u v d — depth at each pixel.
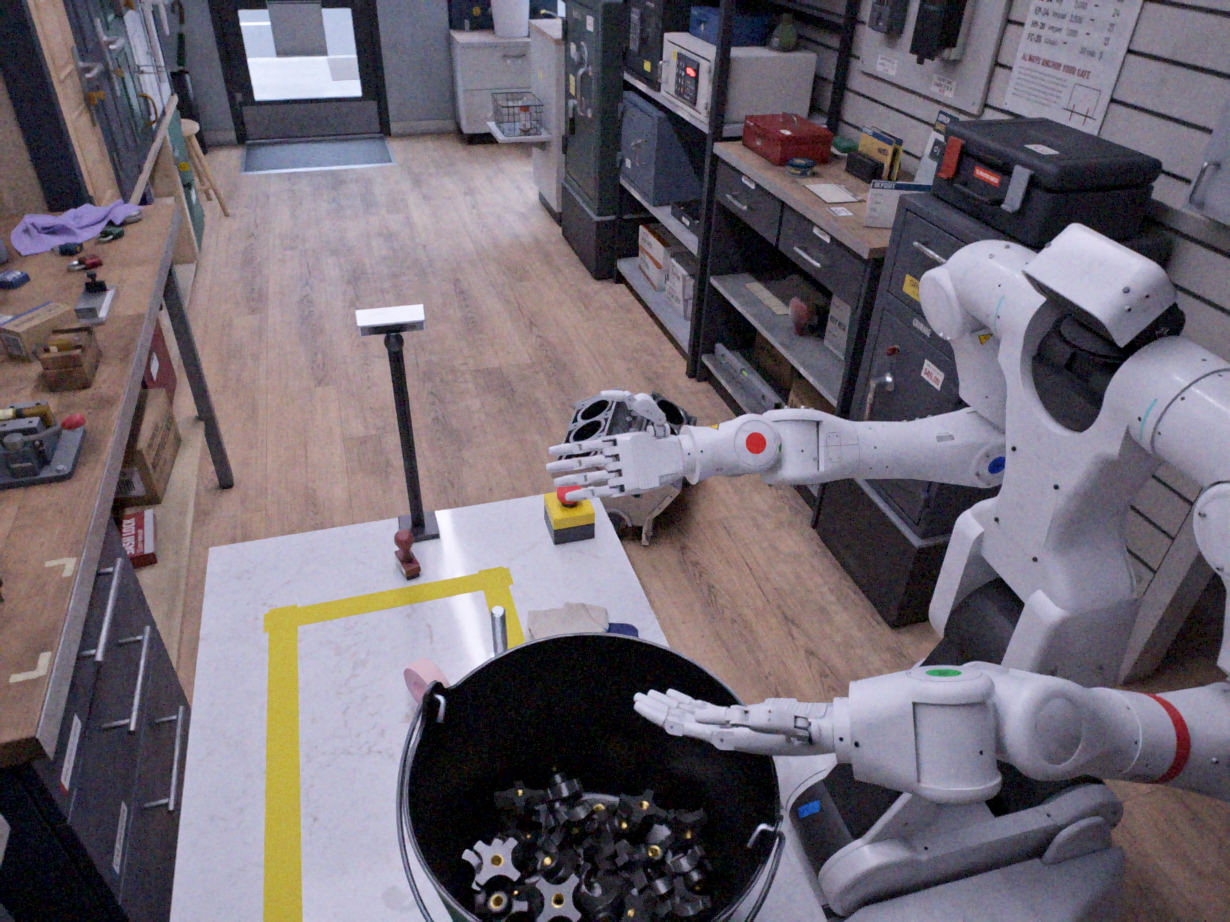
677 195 3.328
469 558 1.309
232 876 0.892
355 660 1.137
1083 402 0.849
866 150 2.468
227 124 5.467
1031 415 0.921
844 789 1.269
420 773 0.779
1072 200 1.606
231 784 0.980
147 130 3.030
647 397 1.068
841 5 2.720
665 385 3.188
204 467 2.672
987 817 1.402
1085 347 0.827
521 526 1.376
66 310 1.514
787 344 2.563
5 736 0.862
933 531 2.037
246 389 3.061
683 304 3.387
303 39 5.338
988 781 0.664
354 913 0.866
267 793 0.972
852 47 2.702
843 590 2.321
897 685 0.689
